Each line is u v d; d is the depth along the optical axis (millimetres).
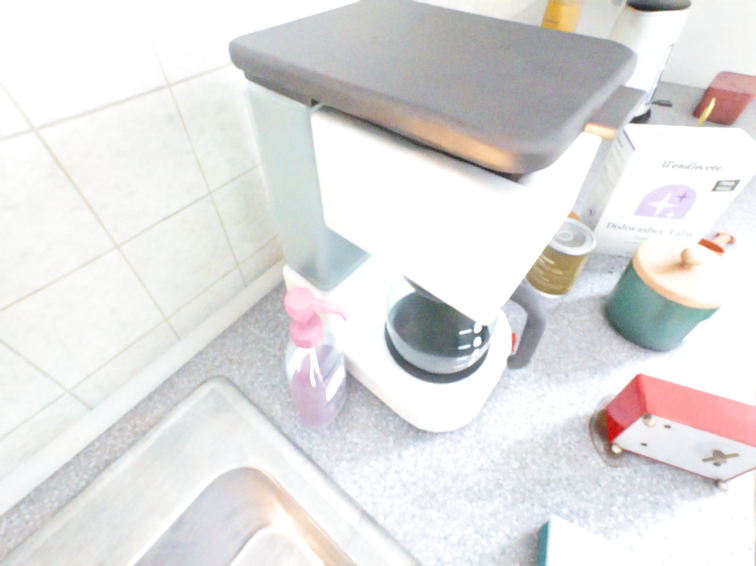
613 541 344
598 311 521
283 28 279
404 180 227
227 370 461
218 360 470
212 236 441
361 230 288
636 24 758
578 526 351
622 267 578
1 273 296
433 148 218
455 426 395
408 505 363
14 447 359
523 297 314
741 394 440
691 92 1014
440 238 233
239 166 432
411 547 340
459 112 182
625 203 530
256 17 377
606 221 556
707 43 984
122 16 291
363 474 381
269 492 426
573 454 394
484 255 216
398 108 193
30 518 360
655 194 513
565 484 375
